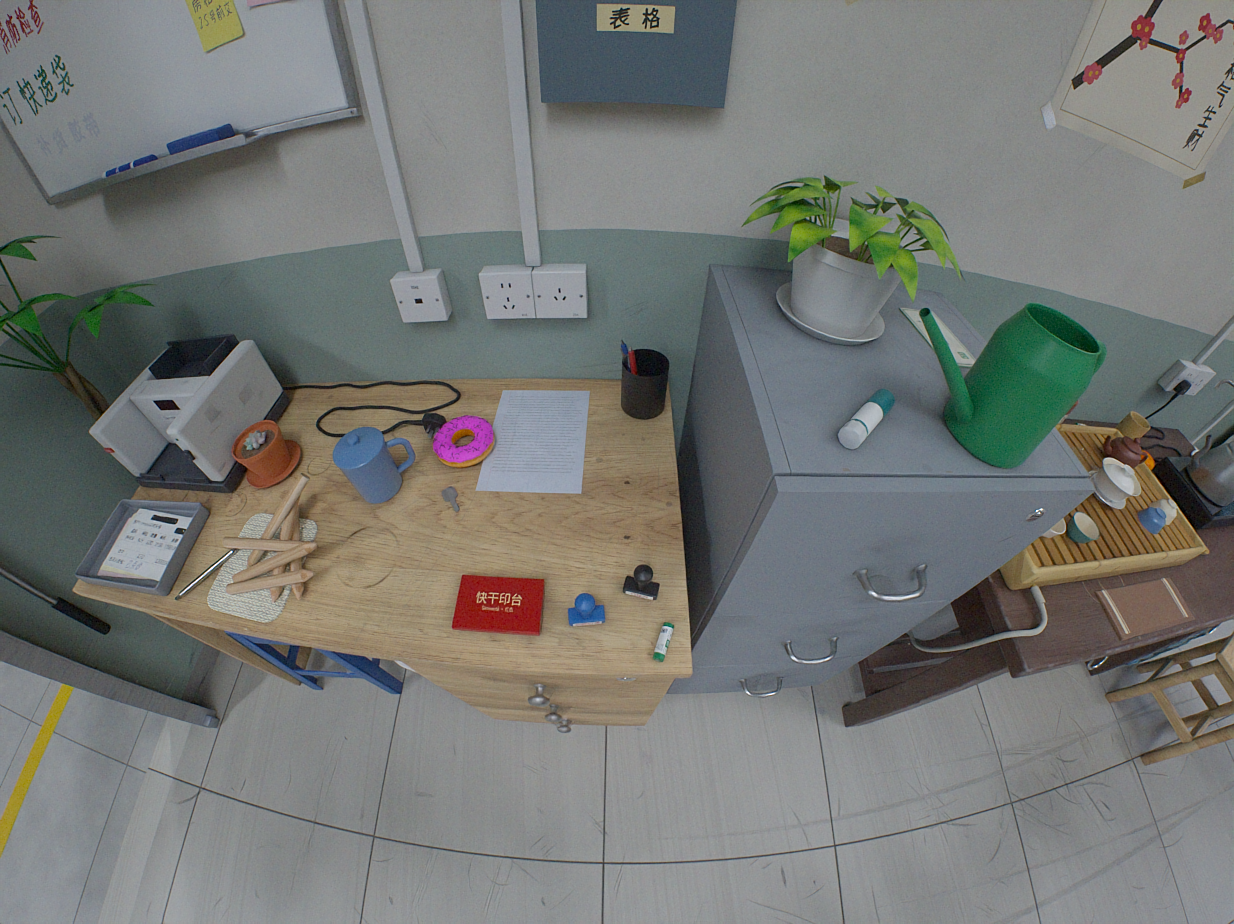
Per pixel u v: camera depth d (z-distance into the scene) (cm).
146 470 62.4
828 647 78.8
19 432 55.6
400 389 83.1
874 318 56.4
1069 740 95.3
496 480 68.9
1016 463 38.8
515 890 80.4
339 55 40.0
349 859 80.6
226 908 66.7
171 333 72.1
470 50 42.6
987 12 34.3
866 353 52.1
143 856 69.1
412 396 81.7
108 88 35.8
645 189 57.8
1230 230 46.0
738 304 58.2
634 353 76.0
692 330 76.8
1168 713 81.4
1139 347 70.1
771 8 38.6
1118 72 34.7
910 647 105.1
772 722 108.8
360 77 43.5
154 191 49.8
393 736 102.8
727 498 55.5
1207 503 63.0
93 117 38.0
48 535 61.8
